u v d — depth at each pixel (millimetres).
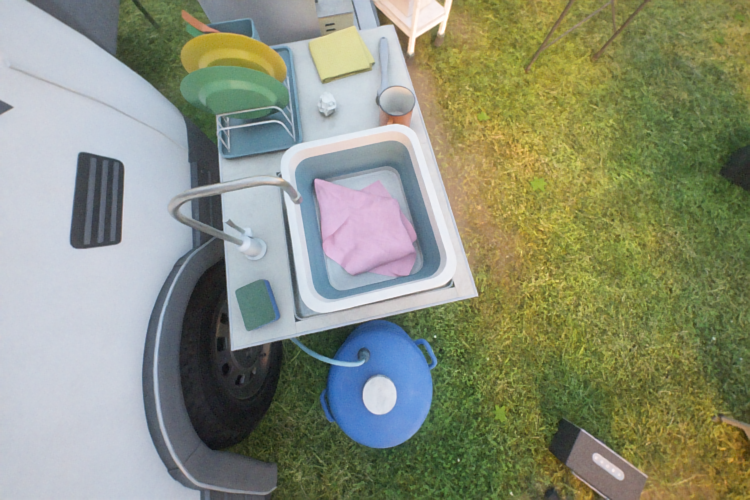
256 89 505
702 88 1585
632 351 1213
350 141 527
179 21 1812
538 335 1236
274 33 731
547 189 1435
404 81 686
